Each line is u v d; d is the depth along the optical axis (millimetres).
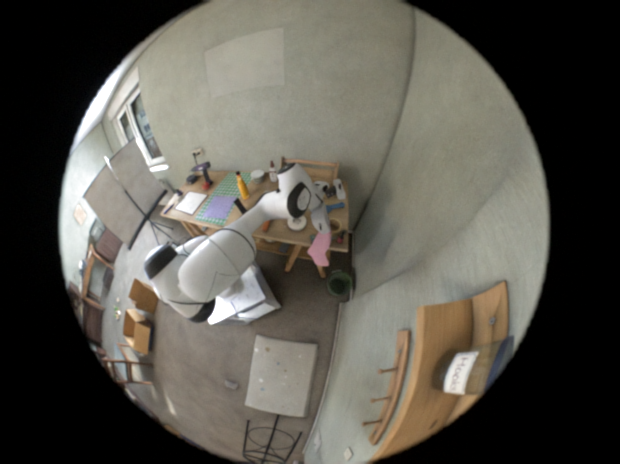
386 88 536
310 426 466
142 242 1579
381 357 376
